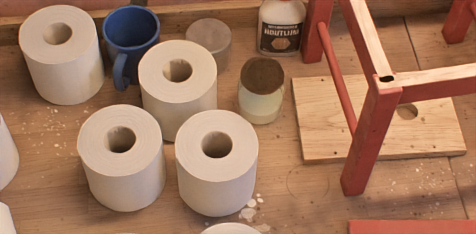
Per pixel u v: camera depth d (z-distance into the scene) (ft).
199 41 3.384
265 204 3.135
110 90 3.447
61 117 3.356
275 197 3.155
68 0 3.446
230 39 3.393
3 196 3.124
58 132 3.310
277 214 3.110
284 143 3.308
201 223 3.078
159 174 3.019
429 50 3.632
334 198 3.160
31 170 3.198
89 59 3.220
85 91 3.353
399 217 3.117
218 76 3.509
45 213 3.085
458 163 3.273
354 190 3.117
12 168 3.132
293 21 3.357
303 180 3.205
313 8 3.222
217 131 2.950
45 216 3.077
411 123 3.324
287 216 3.106
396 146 3.253
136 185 2.918
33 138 3.289
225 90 3.464
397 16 3.748
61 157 3.238
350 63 3.574
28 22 3.241
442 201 3.165
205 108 3.151
